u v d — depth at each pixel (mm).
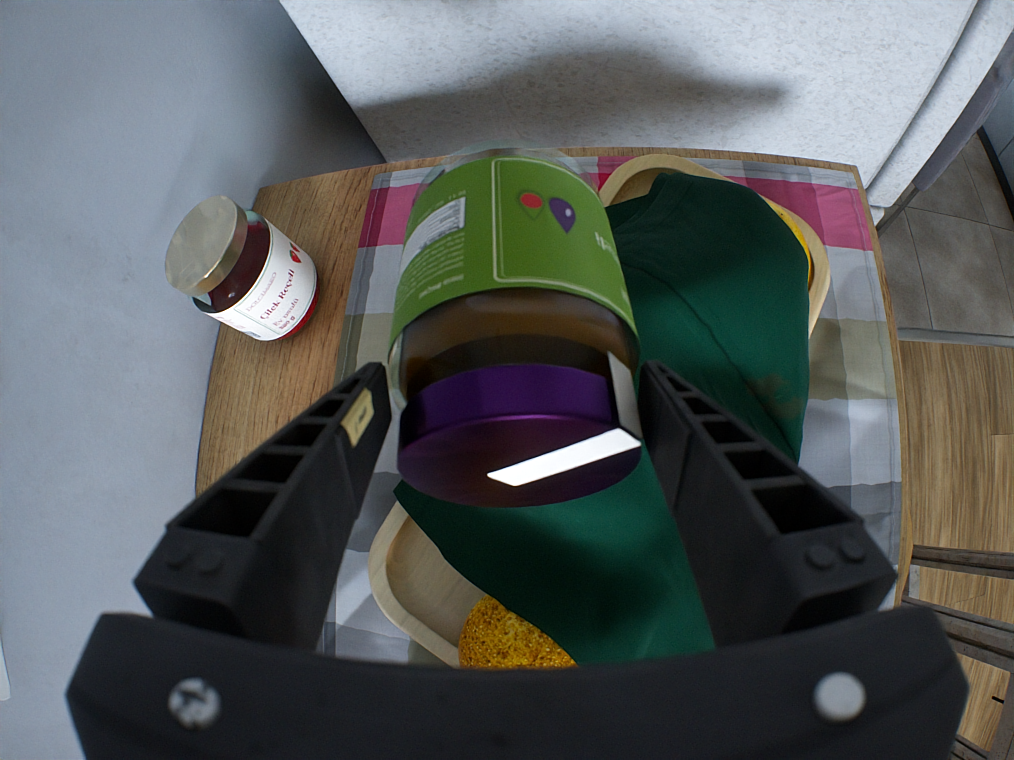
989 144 1111
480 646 217
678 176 278
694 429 93
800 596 50
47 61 139
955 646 351
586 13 312
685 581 227
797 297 223
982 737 680
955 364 1039
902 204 989
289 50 390
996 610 818
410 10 313
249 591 54
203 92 293
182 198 298
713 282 219
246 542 58
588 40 341
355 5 302
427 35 341
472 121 456
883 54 272
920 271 1123
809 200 293
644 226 269
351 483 98
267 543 61
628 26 321
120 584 234
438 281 122
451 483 133
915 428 1031
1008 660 244
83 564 205
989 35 187
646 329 220
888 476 241
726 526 75
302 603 69
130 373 263
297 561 70
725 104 392
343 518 94
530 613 220
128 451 259
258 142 378
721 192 247
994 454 946
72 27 146
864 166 426
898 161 400
